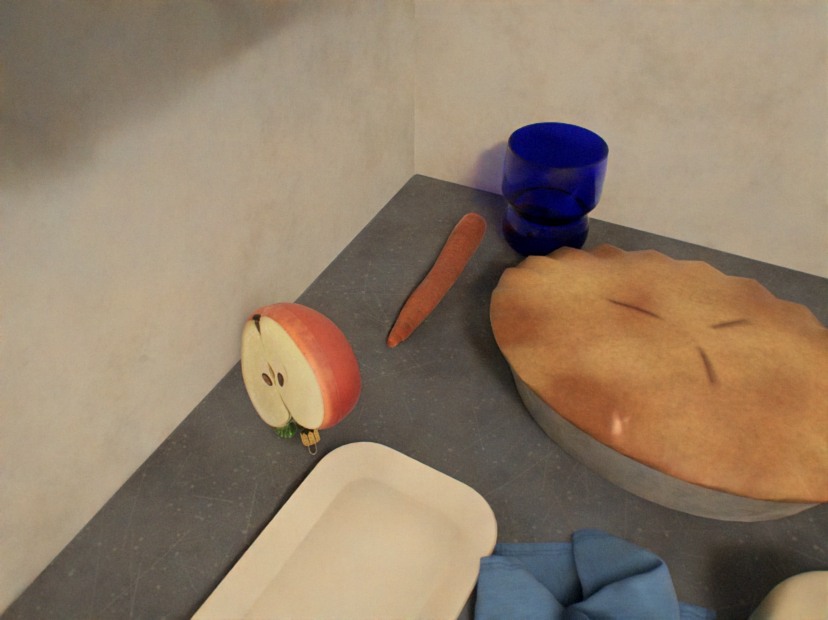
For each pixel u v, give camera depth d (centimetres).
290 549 37.8
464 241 56.9
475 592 36.6
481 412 46.1
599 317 42.7
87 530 39.5
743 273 57.4
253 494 41.4
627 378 38.8
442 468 42.7
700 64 51.6
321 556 37.6
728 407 37.0
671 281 45.1
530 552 38.2
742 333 41.1
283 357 40.6
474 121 63.9
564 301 44.1
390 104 61.0
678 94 53.8
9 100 28.0
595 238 61.3
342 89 52.5
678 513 40.1
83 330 35.7
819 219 54.7
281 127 46.6
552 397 39.1
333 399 39.7
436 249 60.2
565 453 43.5
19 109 28.5
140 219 37.0
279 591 36.1
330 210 56.7
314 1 45.6
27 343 32.6
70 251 33.3
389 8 55.4
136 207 36.5
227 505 40.8
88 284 35.0
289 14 43.5
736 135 53.7
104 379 38.2
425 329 52.4
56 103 30.0
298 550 37.8
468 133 65.0
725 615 35.5
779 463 34.8
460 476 42.2
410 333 50.8
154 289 39.8
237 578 35.8
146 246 38.1
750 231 58.1
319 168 53.0
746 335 41.0
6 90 27.7
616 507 40.5
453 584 35.9
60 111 30.4
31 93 28.8
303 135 49.5
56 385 35.1
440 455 43.5
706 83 52.3
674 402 37.5
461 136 65.6
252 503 40.9
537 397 41.4
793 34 47.5
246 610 35.2
